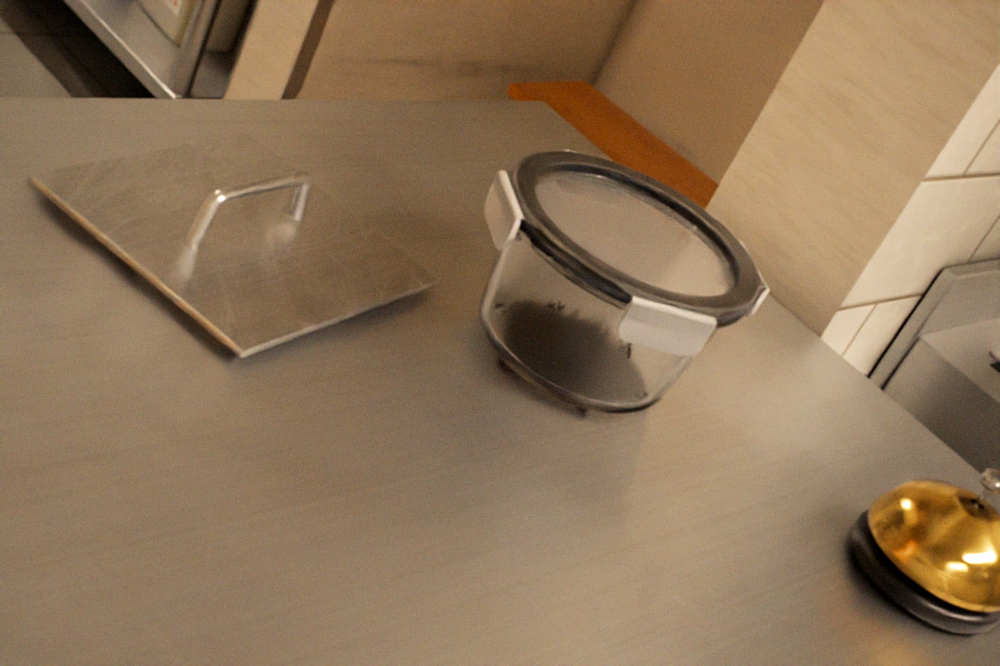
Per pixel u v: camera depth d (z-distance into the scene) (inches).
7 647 20.61
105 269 28.58
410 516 26.41
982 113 36.74
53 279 27.66
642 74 110.21
